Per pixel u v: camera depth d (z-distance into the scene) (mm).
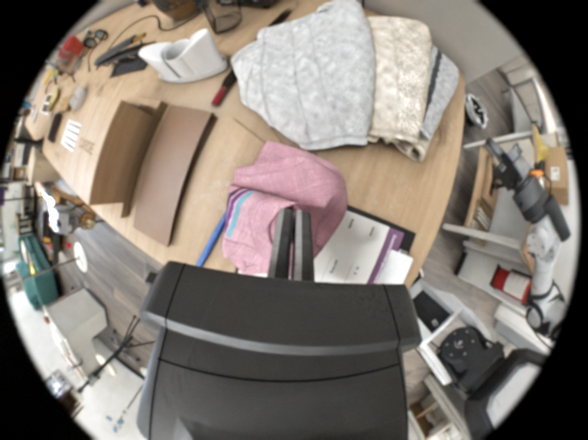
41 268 885
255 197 166
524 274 445
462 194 1113
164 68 156
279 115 183
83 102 189
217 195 229
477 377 132
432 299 402
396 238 234
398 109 153
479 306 1298
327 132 184
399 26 105
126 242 1161
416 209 232
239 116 214
